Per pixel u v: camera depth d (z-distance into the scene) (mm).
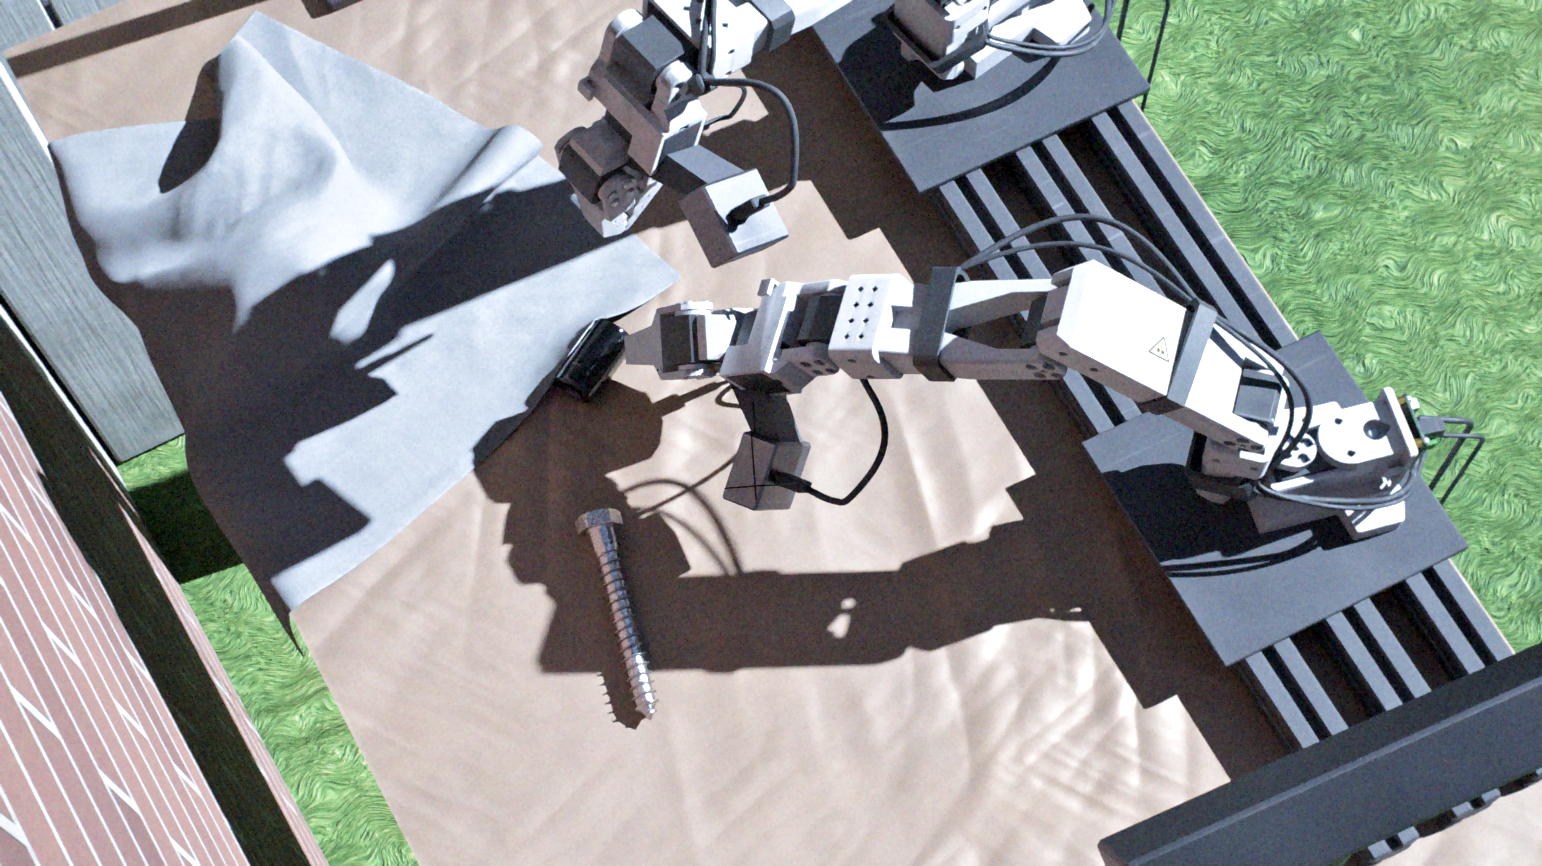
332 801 2421
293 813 2302
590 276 1654
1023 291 1426
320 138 1651
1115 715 1548
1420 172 2647
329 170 1638
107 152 1687
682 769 1538
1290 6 2719
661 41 1384
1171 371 1403
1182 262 1628
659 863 1518
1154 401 1405
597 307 1641
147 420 2487
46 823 903
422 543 1591
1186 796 1530
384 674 1561
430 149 1688
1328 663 1558
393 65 1712
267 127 1650
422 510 1597
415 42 1718
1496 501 2518
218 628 2483
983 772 1536
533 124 1695
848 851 1520
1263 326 1608
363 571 1585
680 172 1415
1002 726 1546
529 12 1725
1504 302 2594
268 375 1600
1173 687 1554
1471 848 1517
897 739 1544
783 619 1571
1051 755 1540
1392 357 2574
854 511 1596
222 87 1680
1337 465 1494
